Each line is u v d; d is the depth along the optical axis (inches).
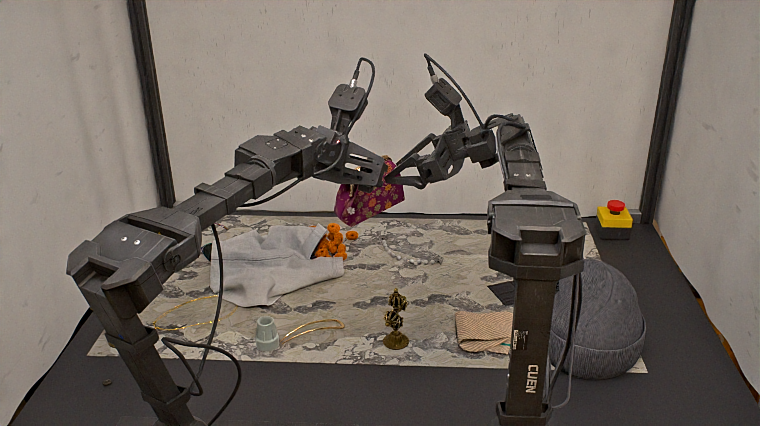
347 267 63.41
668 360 51.72
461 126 43.03
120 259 28.78
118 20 62.28
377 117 68.59
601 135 67.95
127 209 64.70
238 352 52.88
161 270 29.01
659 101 65.48
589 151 68.60
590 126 67.48
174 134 70.41
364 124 68.98
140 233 29.85
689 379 49.87
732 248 52.34
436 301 58.57
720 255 54.49
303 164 37.23
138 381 32.59
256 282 58.44
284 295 59.54
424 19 64.14
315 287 60.58
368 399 48.34
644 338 51.01
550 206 32.83
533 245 30.33
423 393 48.83
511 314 56.61
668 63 63.17
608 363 48.97
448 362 51.66
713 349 52.79
